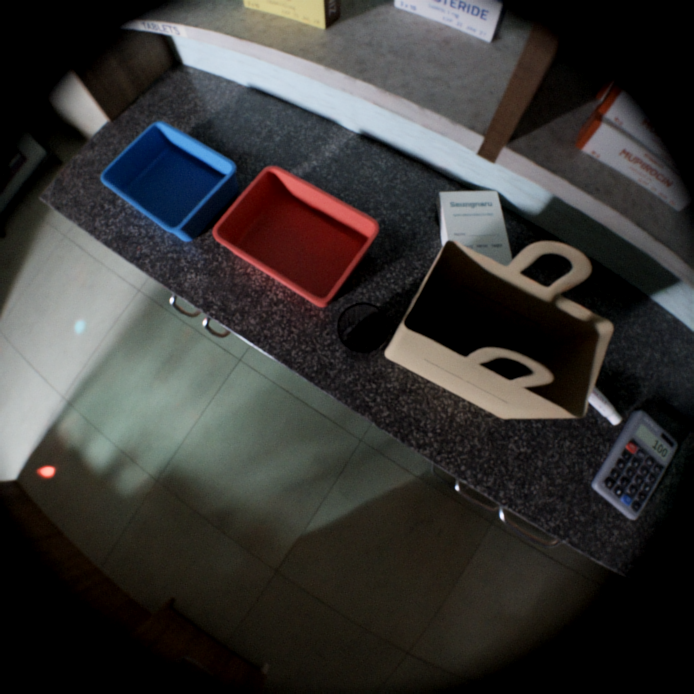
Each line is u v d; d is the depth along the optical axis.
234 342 1.409
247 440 1.316
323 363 0.509
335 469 1.282
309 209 0.562
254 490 1.272
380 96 0.262
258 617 1.160
